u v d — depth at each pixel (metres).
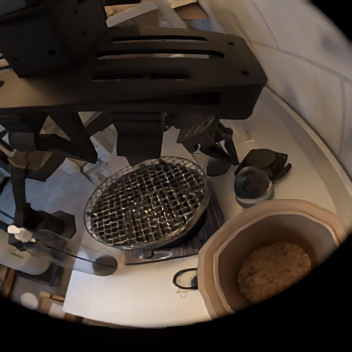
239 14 0.386
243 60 0.065
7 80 0.076
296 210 0.171
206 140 0.266
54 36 0.055
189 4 0.675
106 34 0.087
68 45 0.061
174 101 0.075
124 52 0.077
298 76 0.319
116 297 0.311
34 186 2.972
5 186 3.586
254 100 0.067
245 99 0.066
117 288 0.338
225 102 0.070
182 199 0.494
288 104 0.474
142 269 0.372
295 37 0.230
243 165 0.476
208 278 0.149
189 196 0.482
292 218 0.175
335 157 0.281
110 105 0.079
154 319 0.223
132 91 0.060
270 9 0.231
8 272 1.328
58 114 0.140
